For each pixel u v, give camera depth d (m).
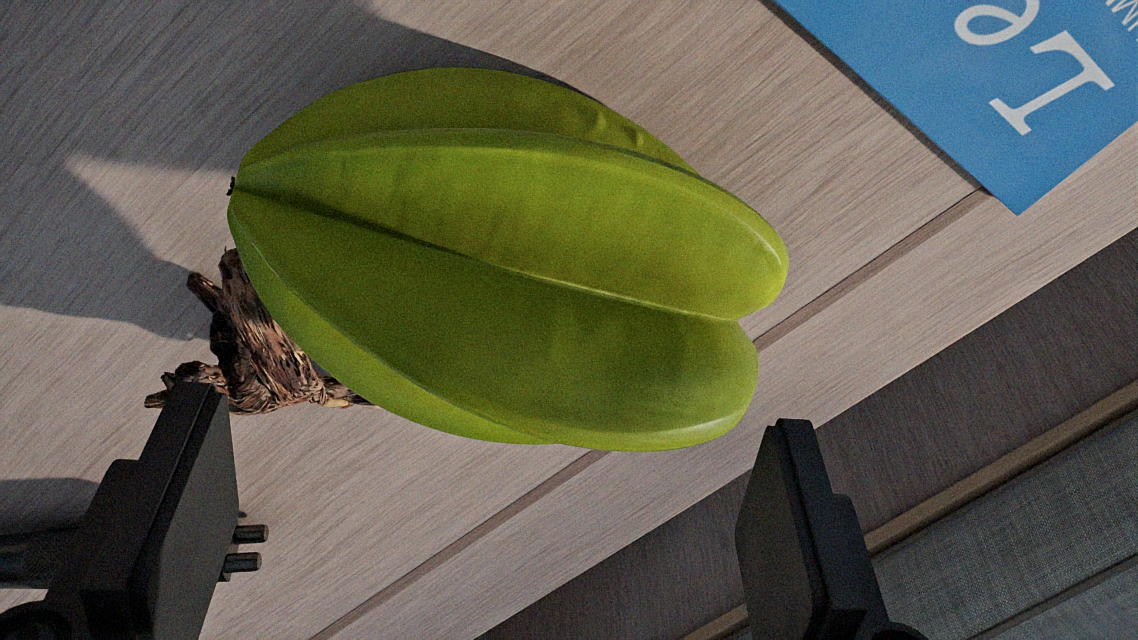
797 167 0.254
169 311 0.258
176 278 0.251
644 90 0.234
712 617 0.762
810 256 0.274
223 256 0.213
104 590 0.116
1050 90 0.241
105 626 0.120
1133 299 0.676
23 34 0.206
